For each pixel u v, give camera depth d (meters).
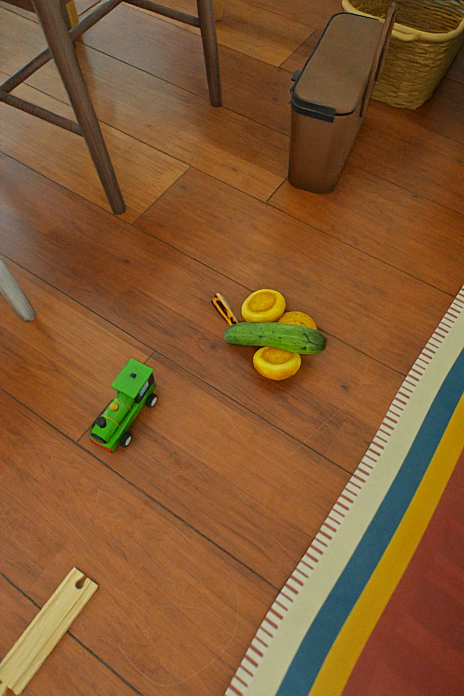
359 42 0.942
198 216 1.006
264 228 0.992
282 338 0.801
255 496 0.748
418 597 0.679
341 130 0.891
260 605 0.680
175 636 0.662
